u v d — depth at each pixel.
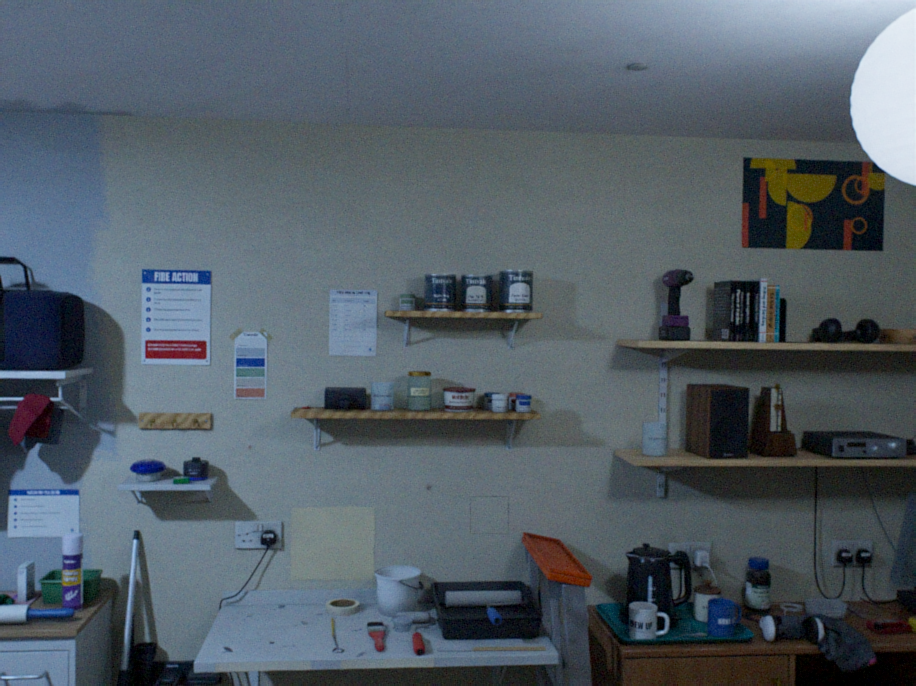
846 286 3.078
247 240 2.870
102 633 2.741
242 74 2.316
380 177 2.907
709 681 2.630
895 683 2.900
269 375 2.888
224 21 1.900
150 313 2.841
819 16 1.810
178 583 2.877
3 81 2.425
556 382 2.984
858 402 3.093
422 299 2.931
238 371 2.874
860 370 3.091
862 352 3.090
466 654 2.495
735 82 2.316
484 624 2.602
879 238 3.084
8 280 2.799
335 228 2.897
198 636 2.888
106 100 2.623
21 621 2.490
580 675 2.555
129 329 2.840
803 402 3.073
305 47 2.075
